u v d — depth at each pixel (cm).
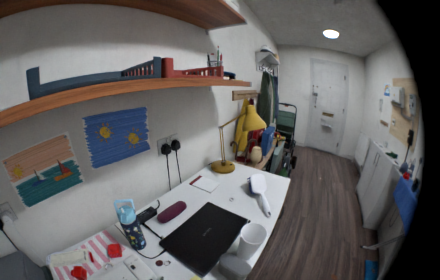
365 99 143.7
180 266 43.2
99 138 55.4
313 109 258.4
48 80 35.7
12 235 27.5
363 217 76.5
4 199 27.0
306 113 273.9
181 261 44.3
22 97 29.9
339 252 64.7
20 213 32.3
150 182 80.1
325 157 237.2
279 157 216.2
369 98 124.5
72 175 49.2
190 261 43.0
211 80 51.7
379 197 53.3
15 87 26.8
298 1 79.6
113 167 62.7
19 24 18.3
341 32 90.7
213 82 52.9
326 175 182.9
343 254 59.5
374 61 73.5
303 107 275.2
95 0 33.6
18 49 22.8
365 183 95.3
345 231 81.0
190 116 92.1
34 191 37.5
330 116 230.2
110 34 46.6
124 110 60.8
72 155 48.3
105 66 49.9
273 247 104.3
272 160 186.8
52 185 43.3
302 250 89.5
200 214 64.5
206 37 86.9
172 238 53.1
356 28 54.8
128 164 68.1
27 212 34.9
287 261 85.6
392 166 39.4
